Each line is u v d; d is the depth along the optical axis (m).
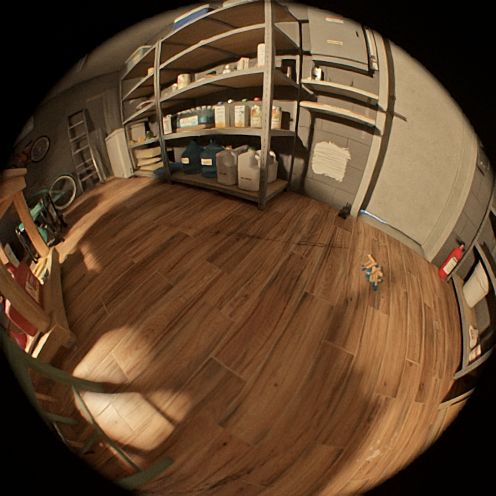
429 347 0.363
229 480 0.138
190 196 1.231
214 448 0.241
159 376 0.397
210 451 0.230
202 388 0.390
